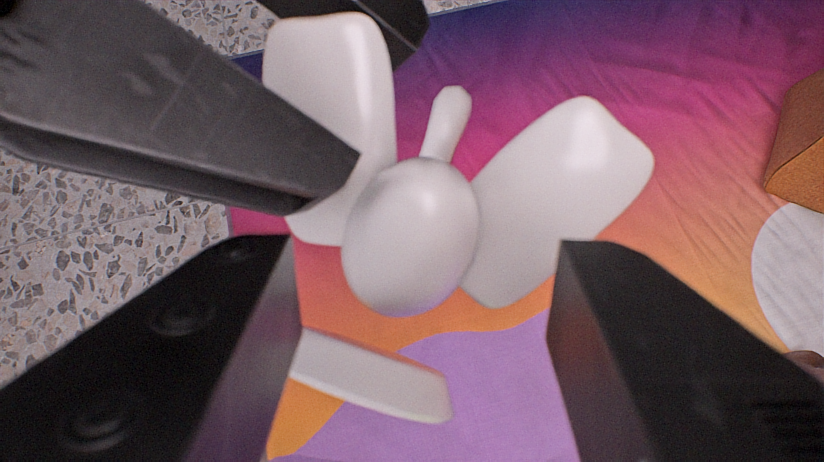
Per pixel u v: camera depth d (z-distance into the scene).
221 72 0.114
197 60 0.112
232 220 0.470
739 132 0.499
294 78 0.138
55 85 0.099
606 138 0.136
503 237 0.146
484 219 0.146
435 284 0.138
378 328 0.428
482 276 0.151
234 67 0.116
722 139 0.496
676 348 0.079
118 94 0.104
